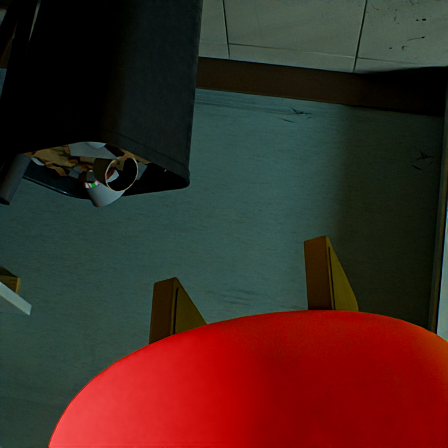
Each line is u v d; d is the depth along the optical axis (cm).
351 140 245.9
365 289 235.3
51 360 235.1
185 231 242.0
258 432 12.3
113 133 179.5
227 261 239.3
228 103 250.6
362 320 13.8
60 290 239.8
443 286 221.3
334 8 217.7
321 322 13.7
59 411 231.7
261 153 246.3
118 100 182.0
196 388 13.1
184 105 195.5
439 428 12.5
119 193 207.0
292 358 13.1
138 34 187.6
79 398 14.8
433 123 245.8
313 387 12.7
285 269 237.9
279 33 234.0
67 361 234.8
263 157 246.0
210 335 13.9
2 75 256.7
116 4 188.6
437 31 220.8
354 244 238.5
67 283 240.1
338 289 16.2
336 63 245.7
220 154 246.9
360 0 212.3
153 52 190.2
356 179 243.0
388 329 13.7
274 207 242.3
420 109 245.8
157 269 239.8
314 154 245.4
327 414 12.3
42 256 242.4
